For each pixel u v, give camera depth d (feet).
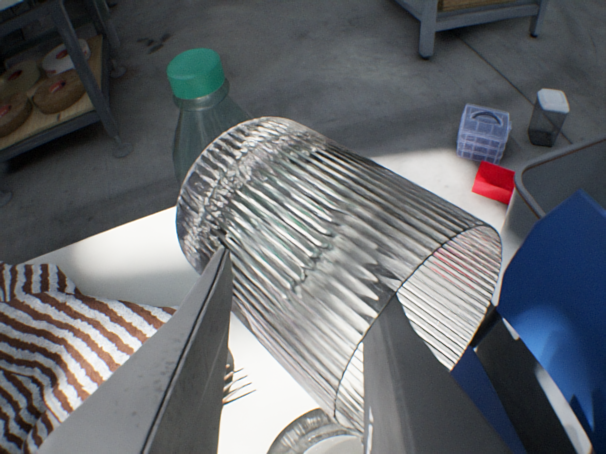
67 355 1.103
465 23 5.620
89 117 4.787
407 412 0.238
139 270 1.340
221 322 0.361
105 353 1.070
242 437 1.018
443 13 5.534
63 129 4.757
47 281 1.219
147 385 0.252
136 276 1.327
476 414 0.233
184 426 0.272
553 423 2.170
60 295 1.106
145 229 1.435
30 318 1.075
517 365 2.469
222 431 1.030
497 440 0.216
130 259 1.368
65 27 3.853
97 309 1.100
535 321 1.450
